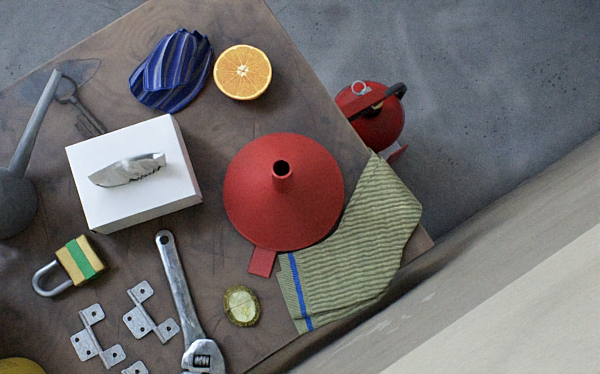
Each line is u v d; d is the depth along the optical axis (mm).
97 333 820
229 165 844
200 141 858
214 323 823
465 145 1657
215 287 829
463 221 1628
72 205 844
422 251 837
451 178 1644
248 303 824
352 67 1687
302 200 789
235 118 863
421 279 900
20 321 822
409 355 448
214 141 858
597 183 690
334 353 723
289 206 786
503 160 1652
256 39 879
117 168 755
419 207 846
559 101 1676
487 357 321
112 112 863
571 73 1687
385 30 1703
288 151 814
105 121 861
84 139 858
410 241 839
